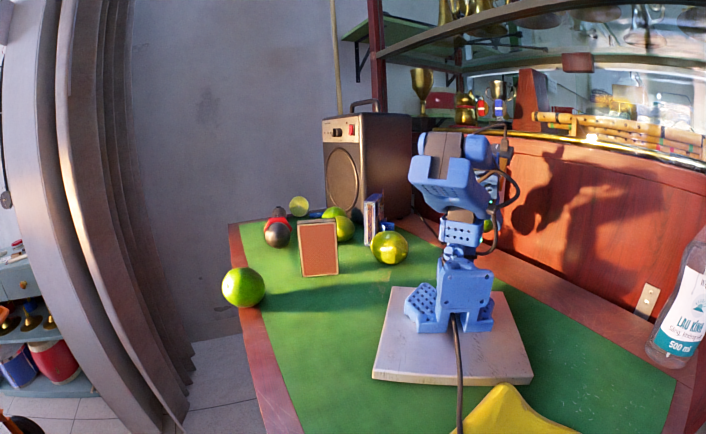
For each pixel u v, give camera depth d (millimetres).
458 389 197
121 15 612
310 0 1102
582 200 356
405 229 640
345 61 1282
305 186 1399
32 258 458
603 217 323
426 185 218
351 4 1186
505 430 157
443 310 269
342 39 1217
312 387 237
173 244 1196
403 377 234
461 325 289
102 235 626
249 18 1026
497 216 395
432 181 211
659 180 219
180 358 1109
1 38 210
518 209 489
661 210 224
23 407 561
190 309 1314
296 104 1257
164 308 1016
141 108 958
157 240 1155
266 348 290
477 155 203
